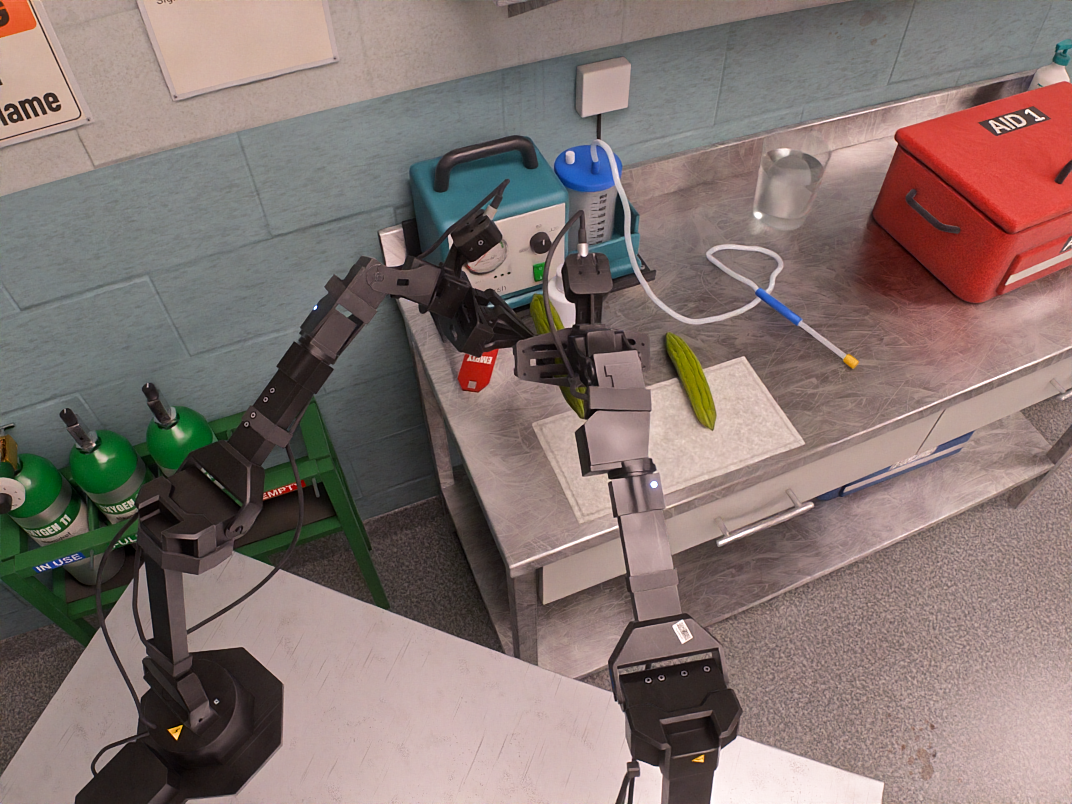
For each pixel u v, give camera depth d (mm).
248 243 1248
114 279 1197
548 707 1062
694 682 683
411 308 1320
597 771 1009
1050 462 1898
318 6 1008
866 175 1533
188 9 946
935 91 1585
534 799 988
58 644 1861
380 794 993
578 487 1099
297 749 1028
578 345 801
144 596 1166
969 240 1250
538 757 1021
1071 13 1566
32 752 1017
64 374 1290
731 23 1284
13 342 1204
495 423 1172
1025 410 2276
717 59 1327
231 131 1099
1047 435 2218
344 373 1555
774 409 1177
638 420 737
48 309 1188
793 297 1324
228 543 811
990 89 1625
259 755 1014
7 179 1014
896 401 1185
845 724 1737
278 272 1313
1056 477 2129
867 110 1537
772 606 1921
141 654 1109
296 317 1402
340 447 1723
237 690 1007
